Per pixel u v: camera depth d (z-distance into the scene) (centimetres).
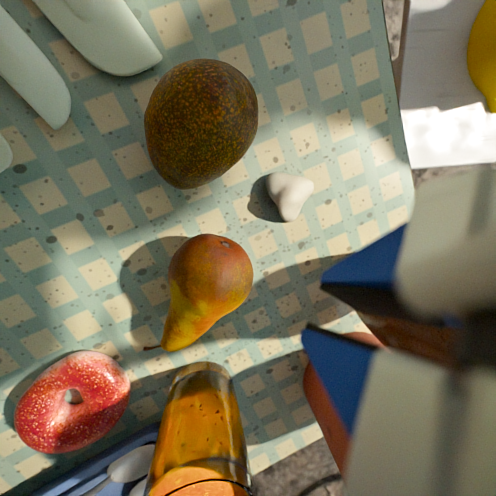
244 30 20.2
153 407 27.2
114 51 18.2
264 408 30.3
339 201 25.5
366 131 24.3
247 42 20.5
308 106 22.6
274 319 27.5
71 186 20.6
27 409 22.0
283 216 23.0
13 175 19.6
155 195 22.0
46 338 23.2
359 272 5.8
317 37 21.4
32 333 22.8
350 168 24.9
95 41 17.9
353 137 24.2
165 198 22.2
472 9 35.4
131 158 20.9
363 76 22.9
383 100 23.8
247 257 20.2
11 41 16.8
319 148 23.8
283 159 23.4
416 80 36.3
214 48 20.1
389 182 26.1
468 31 36.0
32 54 17.3
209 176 17.7
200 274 17.8
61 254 21.7
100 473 27.5
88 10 17.3
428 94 37.1
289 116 22.5
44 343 23.3
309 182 23.1
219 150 15.7
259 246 25.0
